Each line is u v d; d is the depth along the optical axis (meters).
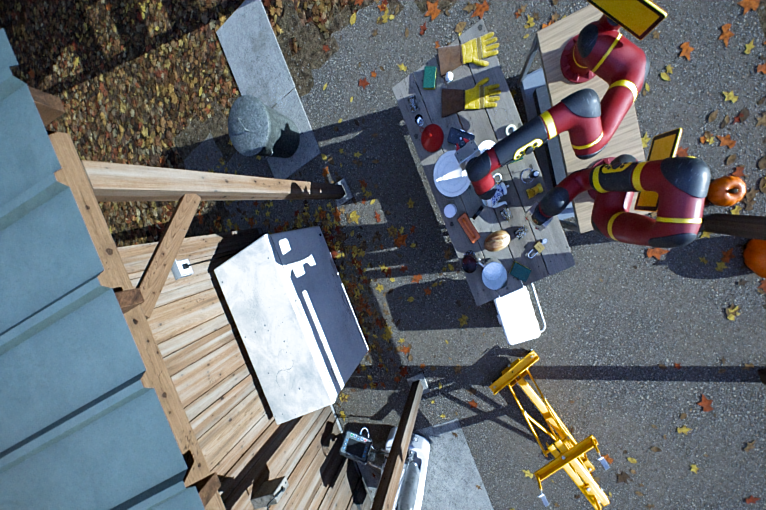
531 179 1.634
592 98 0.990
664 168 0.910
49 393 0.712
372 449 3.143
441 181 1.588
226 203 3.254
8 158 0.688
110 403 0.683
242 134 2.427
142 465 0.705
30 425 0.720
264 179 1.737
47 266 0.695
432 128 1.710
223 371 2.236
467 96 1.653
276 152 2.656
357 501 3.034
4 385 0.719
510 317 2.213
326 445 2.922
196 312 2.207
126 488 0.711
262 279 2.207
